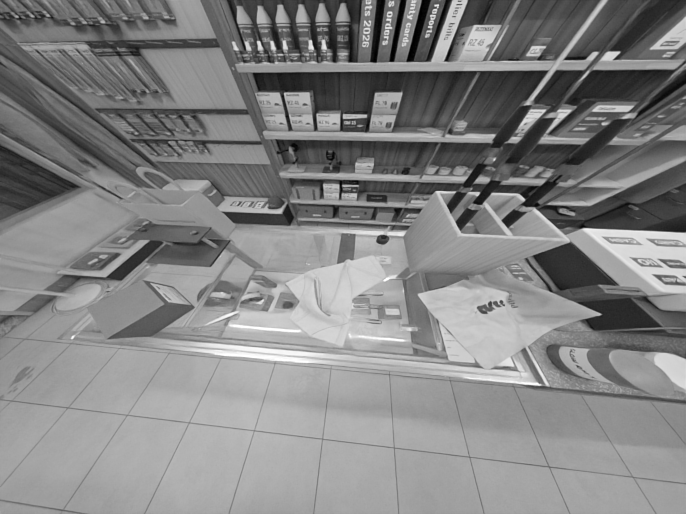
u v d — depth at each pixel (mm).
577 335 392
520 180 1188
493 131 1009
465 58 706
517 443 835
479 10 685
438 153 1245
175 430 874
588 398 943
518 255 355
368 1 580
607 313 380
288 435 860
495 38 619
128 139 1329
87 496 743
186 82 959
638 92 869
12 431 876
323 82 926
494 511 710
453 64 683
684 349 371
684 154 990
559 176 272
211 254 555
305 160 1383
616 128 219
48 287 1337
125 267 1489
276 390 976
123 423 892
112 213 1653
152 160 1499
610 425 873
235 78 773
